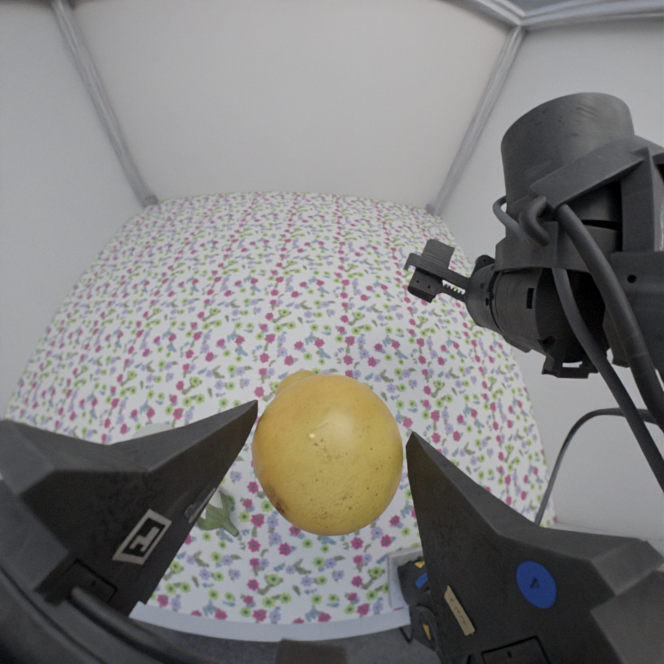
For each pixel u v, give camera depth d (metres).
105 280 0.349
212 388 0.279
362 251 0.475
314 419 0.071
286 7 0.180
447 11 0.171
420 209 0.662
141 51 0.182
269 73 0.301
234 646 0.406
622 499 0.123
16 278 0.185
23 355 0.207
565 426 0.243
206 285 0.373
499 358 0.371
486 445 0.279
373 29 0.224
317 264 0.433
